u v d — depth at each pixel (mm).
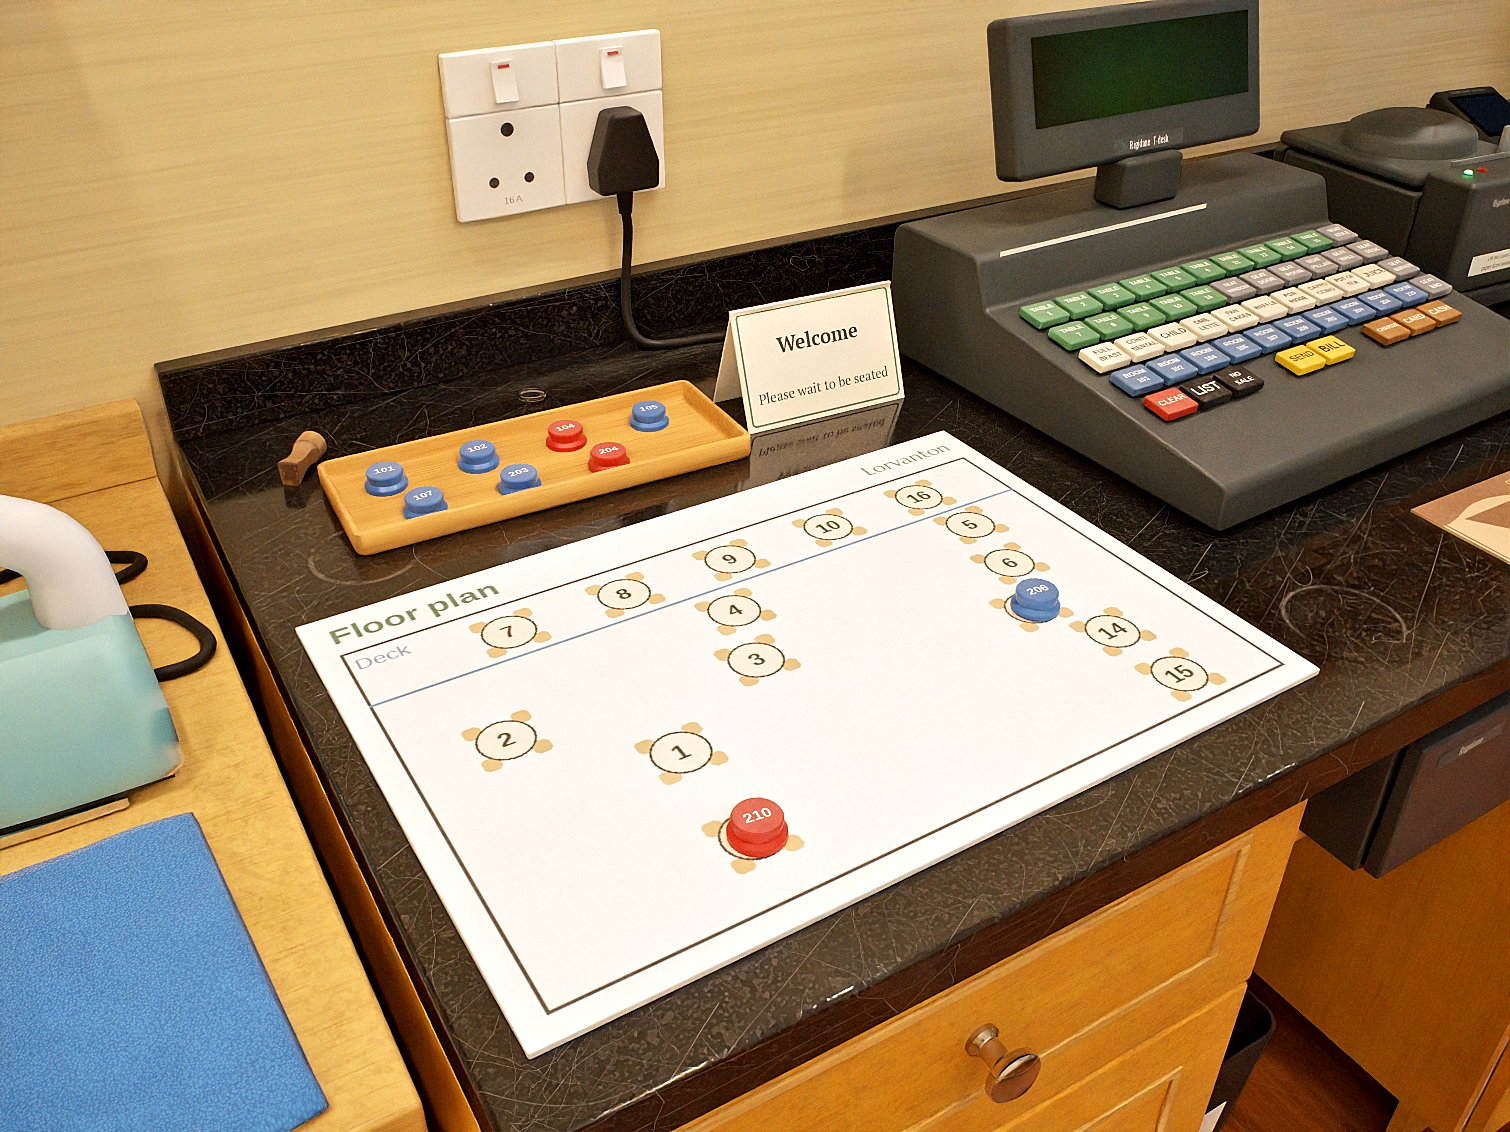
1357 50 1277
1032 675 633
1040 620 670
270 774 607
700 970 483
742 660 642
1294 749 593
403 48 816
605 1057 456
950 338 894
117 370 819
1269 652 649
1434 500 781
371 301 884
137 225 785
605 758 582
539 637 658
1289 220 994
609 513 768
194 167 786
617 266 969
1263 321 872
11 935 512
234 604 773
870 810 555
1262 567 721
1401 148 1028
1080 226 899
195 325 831
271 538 743
